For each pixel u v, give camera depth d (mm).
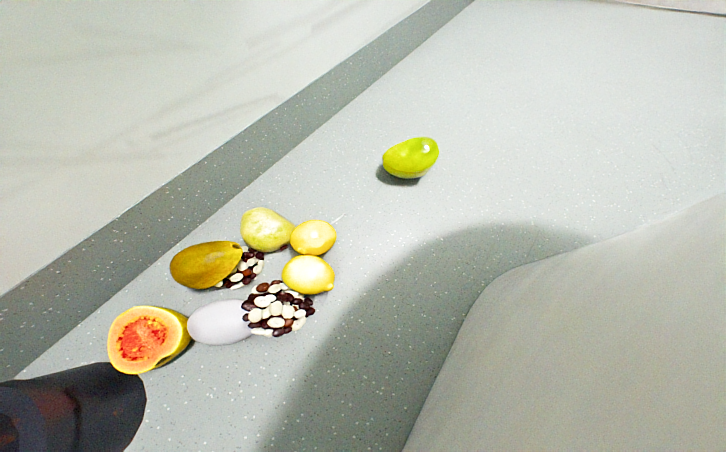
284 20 263
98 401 203
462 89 502
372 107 477
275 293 270
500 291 238
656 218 333
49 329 252
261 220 287
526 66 542
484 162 394
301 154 413
